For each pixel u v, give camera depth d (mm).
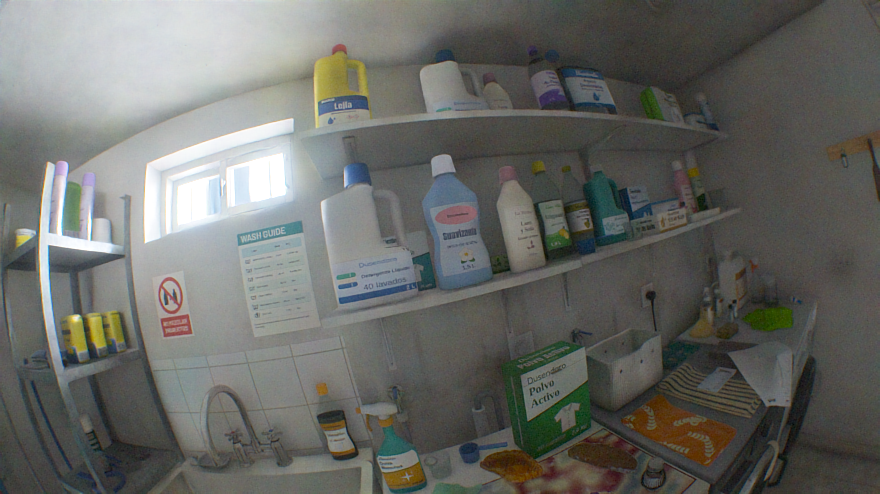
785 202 718
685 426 458
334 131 522
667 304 1028
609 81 1087
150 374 546
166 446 522
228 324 660
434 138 669
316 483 571
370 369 744
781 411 389
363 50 735
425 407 765
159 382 560
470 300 830
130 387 515
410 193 822
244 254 693
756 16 453
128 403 498
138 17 253
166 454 486
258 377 663
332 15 561
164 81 489
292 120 773
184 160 720
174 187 748
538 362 628
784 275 755
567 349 657
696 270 1106
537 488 464
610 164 1015
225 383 632
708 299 915
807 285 622
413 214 818
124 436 457
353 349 740
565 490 432
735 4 448
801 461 372
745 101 798
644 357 698
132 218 590
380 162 746
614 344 847
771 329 603
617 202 916
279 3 458
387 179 811
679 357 781
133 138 599
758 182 851
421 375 774
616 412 651
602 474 440
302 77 770
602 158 1008
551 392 601
